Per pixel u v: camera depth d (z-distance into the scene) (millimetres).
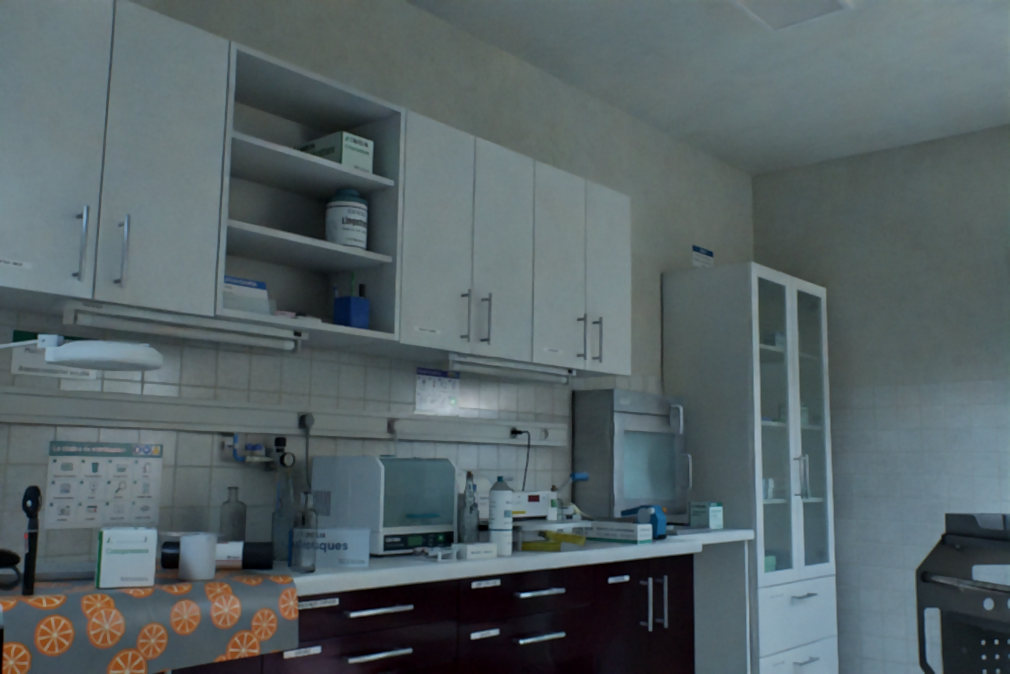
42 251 2026
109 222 2142
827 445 4685
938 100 4216
